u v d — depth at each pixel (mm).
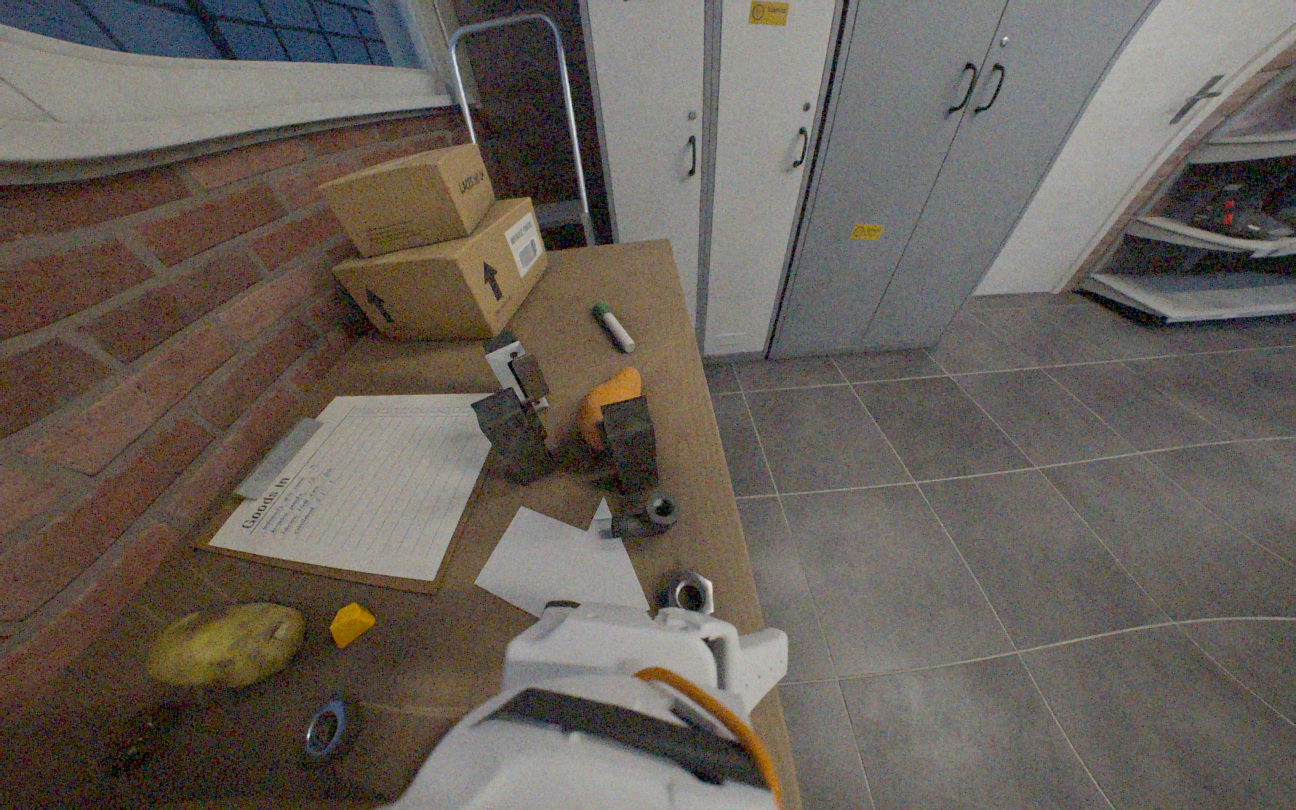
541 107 1159
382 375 444
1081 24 649
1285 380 1088
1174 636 618
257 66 429
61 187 235
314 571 244
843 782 566
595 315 500
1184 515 795
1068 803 484
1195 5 865
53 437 226
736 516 253
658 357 409
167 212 312
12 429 209
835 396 1330
